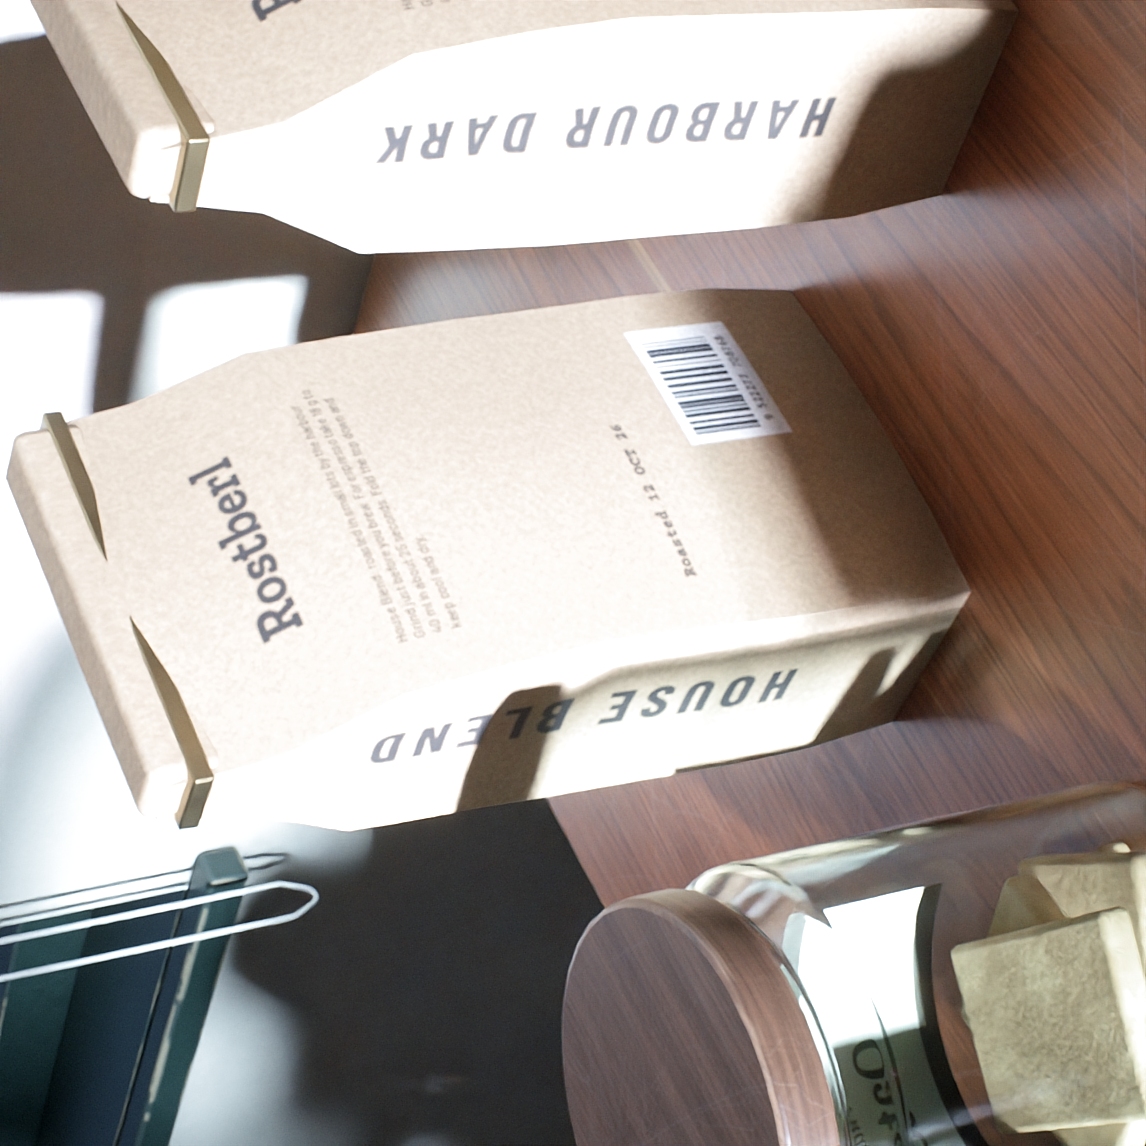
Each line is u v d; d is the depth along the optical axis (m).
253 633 0.783
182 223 1.126
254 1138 1.679
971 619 0.855
